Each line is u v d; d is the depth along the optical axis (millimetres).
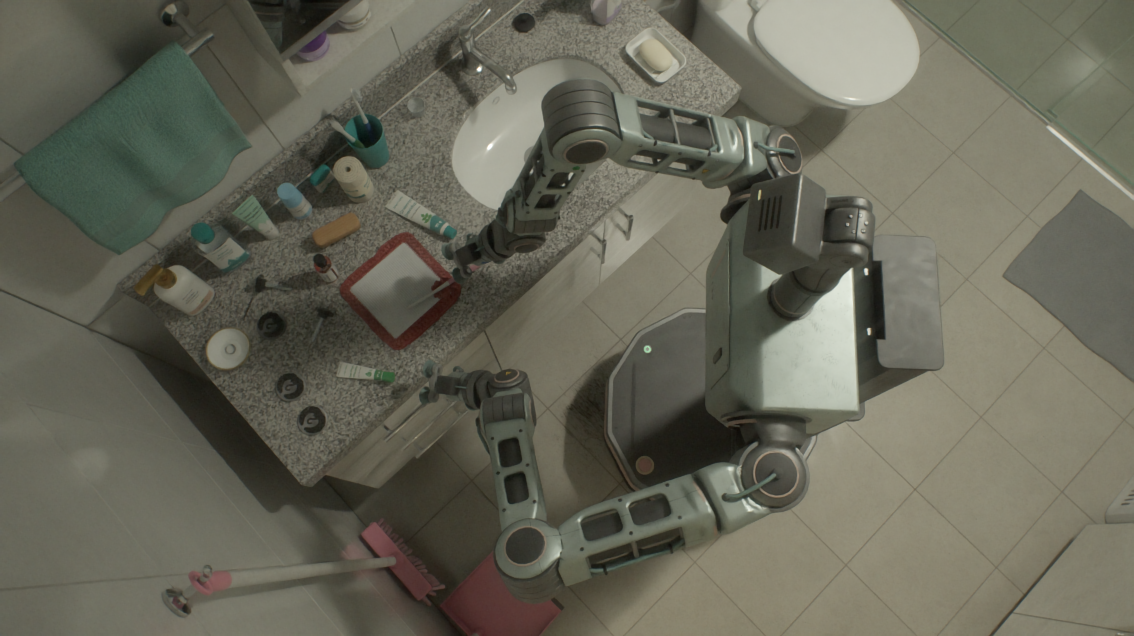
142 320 1709
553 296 2024
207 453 1617
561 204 1289
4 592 747
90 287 1511
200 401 1887
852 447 2435
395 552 2135
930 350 1170
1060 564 2232
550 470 2412
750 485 1166
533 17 1814
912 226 2612
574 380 2480
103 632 831
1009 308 2546
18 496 896
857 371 1173
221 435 1810
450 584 2330
